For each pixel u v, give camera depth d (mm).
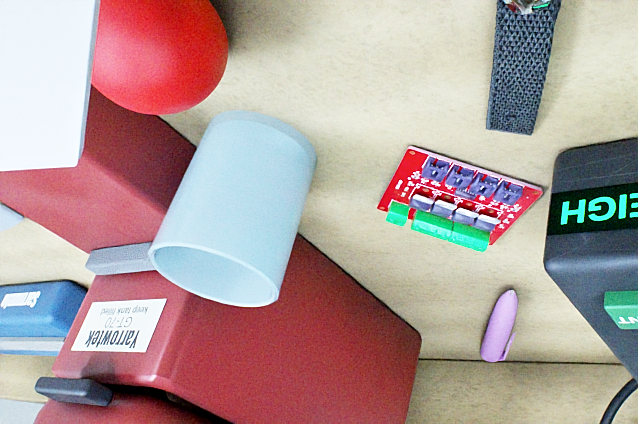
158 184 351
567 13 235
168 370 343
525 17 230
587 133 284
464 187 326
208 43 248
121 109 339
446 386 545
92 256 417
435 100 291
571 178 282
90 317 406
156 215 355
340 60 285
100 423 346
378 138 325
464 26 252
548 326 455
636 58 244
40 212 394
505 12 231
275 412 394
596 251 257
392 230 399
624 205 260
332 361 438
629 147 273
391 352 489
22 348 723
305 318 424
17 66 109
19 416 933
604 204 265
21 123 125
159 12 237
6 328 684
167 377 342
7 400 976
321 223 414
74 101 122
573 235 267
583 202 271
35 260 622
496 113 277
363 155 341
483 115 291
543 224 351
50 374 904
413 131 314
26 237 576
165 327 357
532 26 232
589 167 280
